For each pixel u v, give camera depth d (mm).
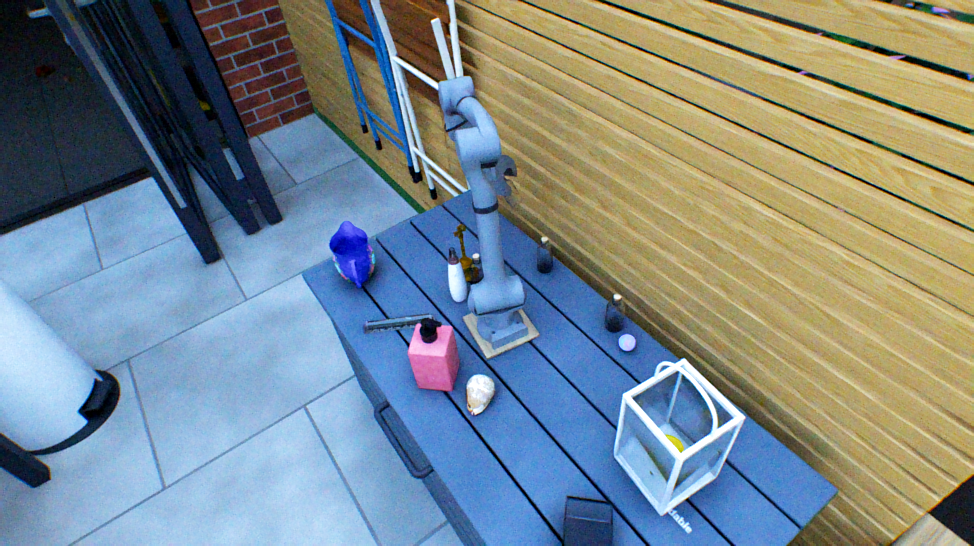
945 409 851
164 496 1644
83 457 1759
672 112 1006
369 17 1737
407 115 1921
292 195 2661
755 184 931
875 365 915
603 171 1256
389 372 1216
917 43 652
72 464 1744
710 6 853
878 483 1011
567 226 1492
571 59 1165
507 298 1169
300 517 1566
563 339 1239
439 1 1349
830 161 806
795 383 1067
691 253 1139
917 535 1040
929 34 639
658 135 1062
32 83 3858
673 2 899
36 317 1678
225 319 2127
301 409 1815
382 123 2149
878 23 675
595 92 1161
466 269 1379
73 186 2881
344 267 1349
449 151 1900
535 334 1244
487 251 1101
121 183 2855
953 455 861
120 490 1669
